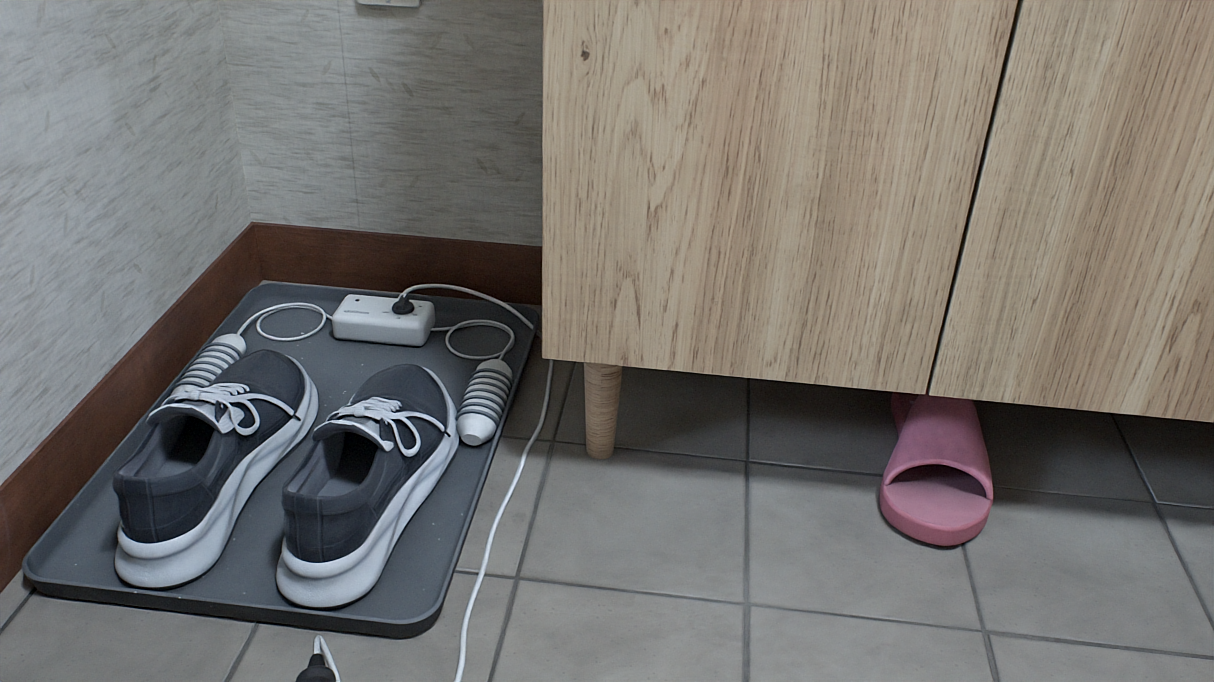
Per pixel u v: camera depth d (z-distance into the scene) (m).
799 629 0.886
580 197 0.861
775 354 0.915
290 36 1.195
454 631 0.872
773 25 0.770
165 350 1.130
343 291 1.301
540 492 1.027
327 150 1.263
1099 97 0.768
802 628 0.887
